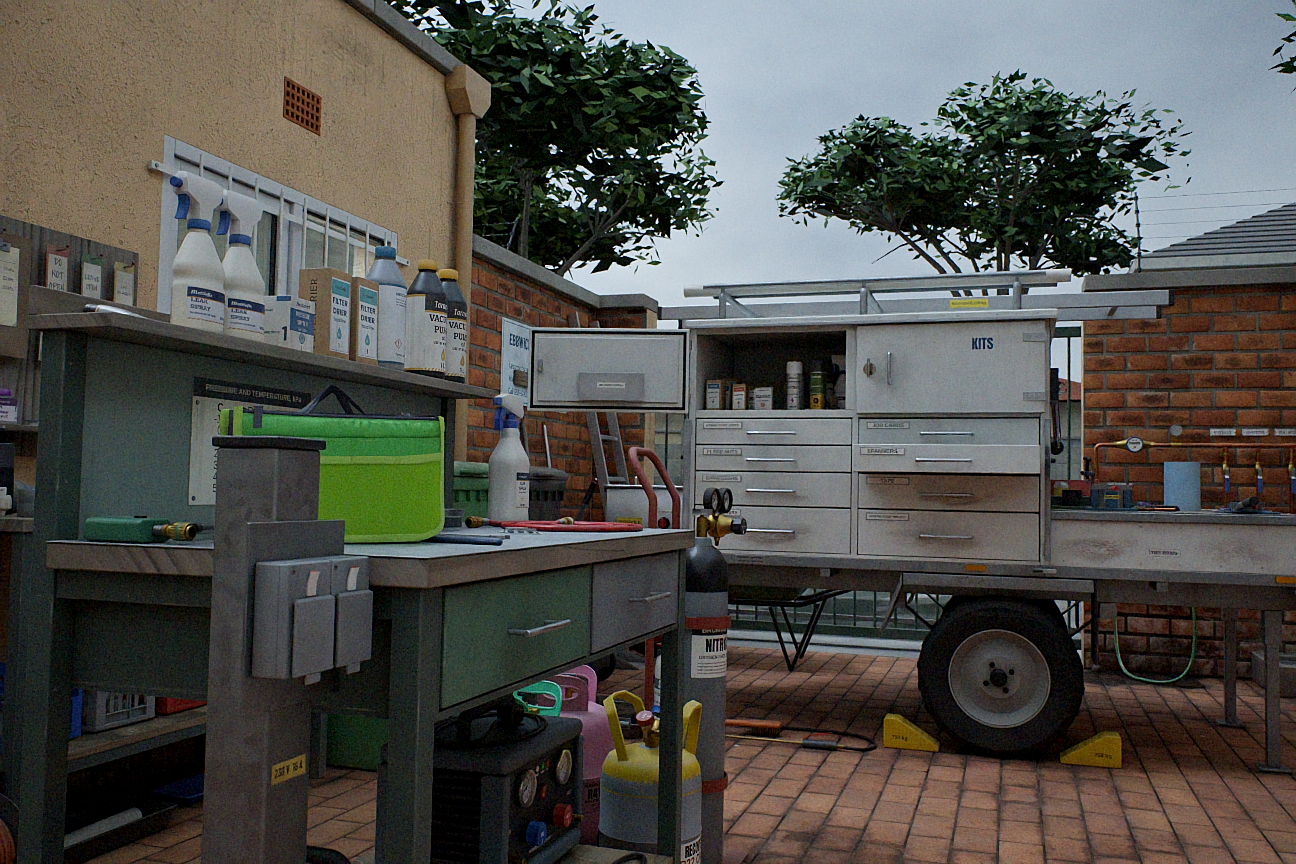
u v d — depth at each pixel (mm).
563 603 1663
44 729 1429
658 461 2929
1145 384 6035
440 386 2229
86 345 1490
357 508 1497
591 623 1783
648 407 4306
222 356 1733
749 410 4272
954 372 4015
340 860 1442
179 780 3328
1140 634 5977
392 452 1524
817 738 4210
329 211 4338
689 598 2720
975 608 3981
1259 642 5794
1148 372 6037
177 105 3549
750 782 3551
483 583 1414
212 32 3703
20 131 2989
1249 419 5862
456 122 5323
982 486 3981
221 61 3745
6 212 2948
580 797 2236
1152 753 4069
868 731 4348
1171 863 2841
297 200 4144
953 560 3999
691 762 2438
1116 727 4522
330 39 4342
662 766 2237
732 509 4269
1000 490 3961
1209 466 5915
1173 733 4425
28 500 2529
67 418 1460
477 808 1924
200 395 1718
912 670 5898
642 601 1928
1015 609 3935
